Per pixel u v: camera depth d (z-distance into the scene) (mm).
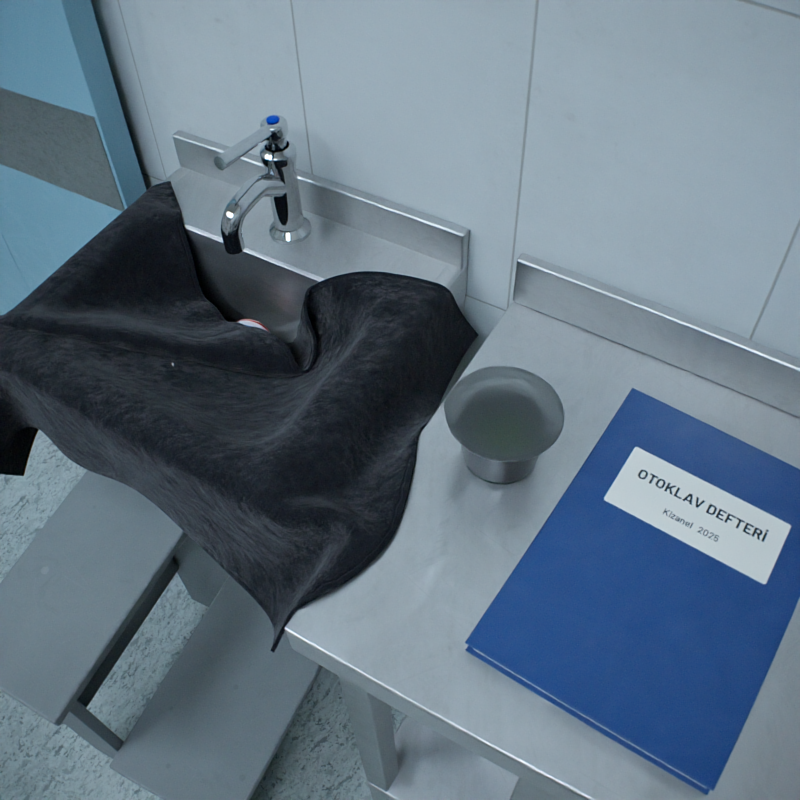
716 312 754
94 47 895
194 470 727
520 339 831
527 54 664
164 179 1070
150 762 1151
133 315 911
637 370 802
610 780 574
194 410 809
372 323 828
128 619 1035
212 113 925
